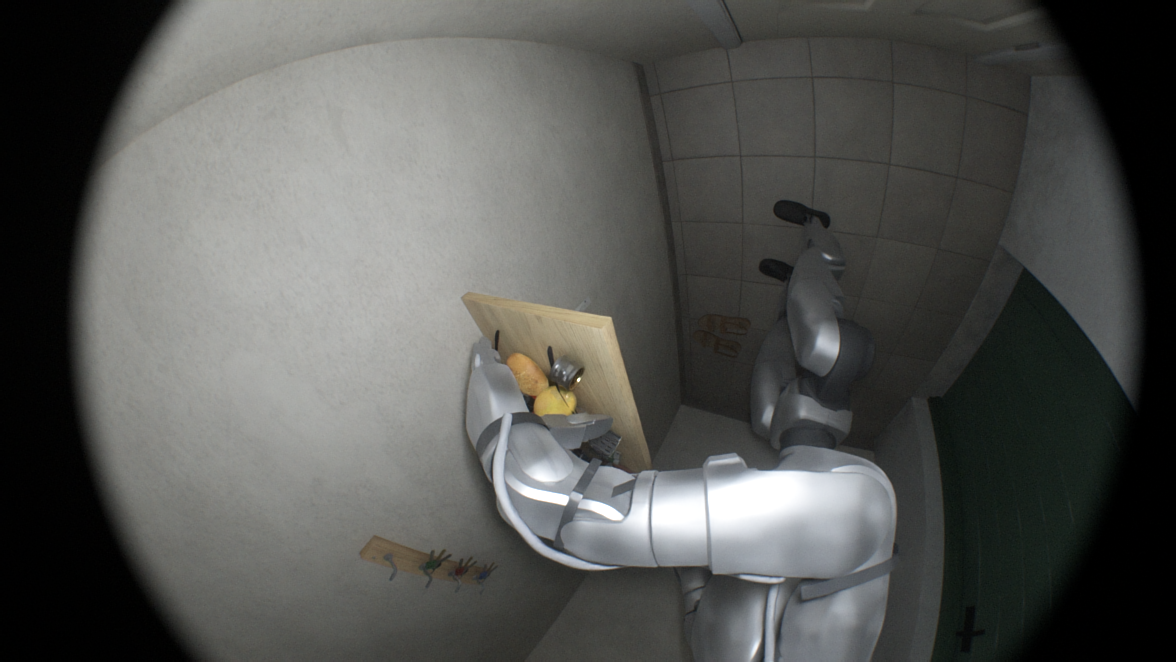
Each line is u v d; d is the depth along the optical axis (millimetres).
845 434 285
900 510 581
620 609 824
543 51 389
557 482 141
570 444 228
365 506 261
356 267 250
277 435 167
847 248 702
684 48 545
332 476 225
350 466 250
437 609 342
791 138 611
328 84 148
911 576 332
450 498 397
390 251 284
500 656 508
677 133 796
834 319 310
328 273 220
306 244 191
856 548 68
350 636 164
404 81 225
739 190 815
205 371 94
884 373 835
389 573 272
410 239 305
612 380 286
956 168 323
